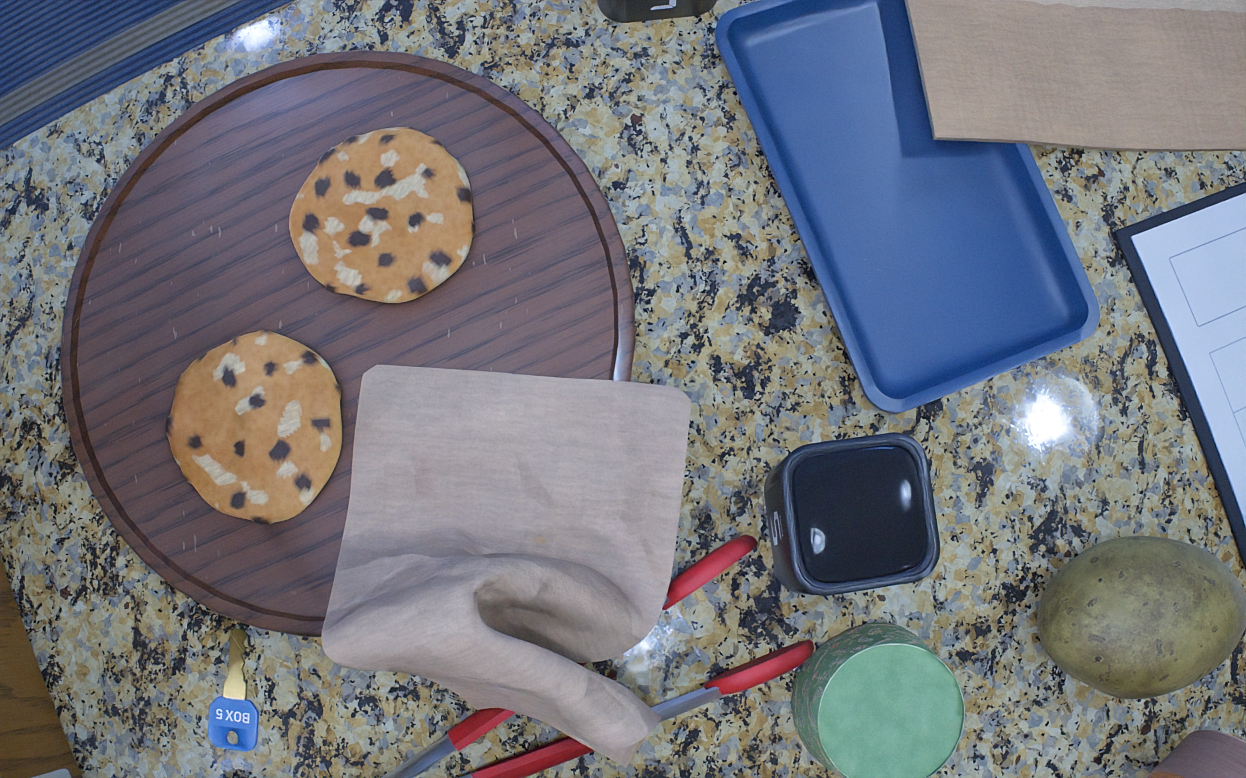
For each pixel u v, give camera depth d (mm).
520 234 511
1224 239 523
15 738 436
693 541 502
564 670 415
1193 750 411
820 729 439
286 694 488
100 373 499
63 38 1361
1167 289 518
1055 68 531
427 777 483
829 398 513
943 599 498
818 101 534
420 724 487
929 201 526
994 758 485
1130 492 506
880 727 438
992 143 530
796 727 484
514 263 508
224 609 478
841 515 442
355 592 438
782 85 536
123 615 493
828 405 512
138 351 501
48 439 507
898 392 507
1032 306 518
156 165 516
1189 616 426
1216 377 511
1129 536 469
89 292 505
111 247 509
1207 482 507
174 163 517
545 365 501
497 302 505
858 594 498
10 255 523
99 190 529
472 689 451
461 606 402
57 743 470
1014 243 523
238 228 511
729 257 524
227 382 485
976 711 489
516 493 485
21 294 520
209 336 502
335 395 487
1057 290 518
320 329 503
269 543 486
